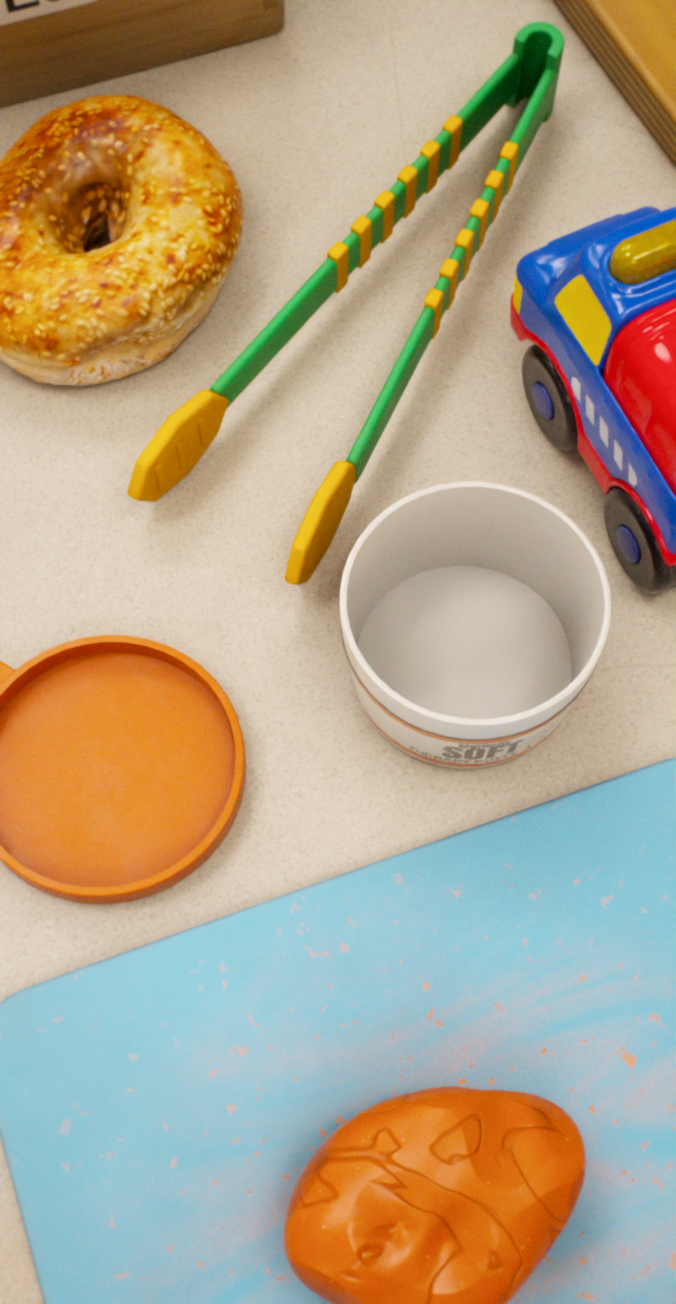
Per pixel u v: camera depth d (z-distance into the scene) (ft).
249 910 1.428
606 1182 1.341
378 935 1.419
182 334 1.636
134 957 1.412
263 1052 1.380
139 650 1.522
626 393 1.421
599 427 1.493
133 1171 1.344
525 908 1.428
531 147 1.770
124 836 1.462
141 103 1.657
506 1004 1.396
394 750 1.503
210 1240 1.323
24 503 1.603
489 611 1.547
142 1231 1.326
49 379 1.625
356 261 1.667
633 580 1.550
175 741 1.498
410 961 1.410
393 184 1.752
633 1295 1.309
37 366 1.608
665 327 1.377
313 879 1.455
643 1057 1.379
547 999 1.398
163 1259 1.318
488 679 1.520
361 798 1.485
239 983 1.403
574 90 1.799
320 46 1.823
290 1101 1.365
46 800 1.476
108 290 1.571
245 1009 1.394
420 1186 1.233
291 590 1.567
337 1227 1.232
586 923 1.423
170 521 1.596
